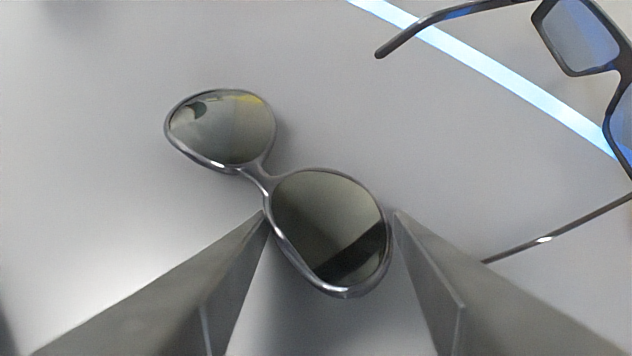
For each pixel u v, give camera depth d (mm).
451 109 217
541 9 230
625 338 167
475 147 207
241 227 141
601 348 54
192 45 221
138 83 207
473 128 212
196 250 172
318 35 231
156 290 84
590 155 213
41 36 218
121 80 207
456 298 82
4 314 149
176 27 226
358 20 240
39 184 177
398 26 240
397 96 217
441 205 191
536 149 211
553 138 215
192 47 220
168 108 202
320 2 244
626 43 183
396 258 178
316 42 229
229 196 184
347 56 226
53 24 223
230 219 180
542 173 204
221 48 222
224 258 107
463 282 88
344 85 217
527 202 196
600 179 206
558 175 205
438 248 114
